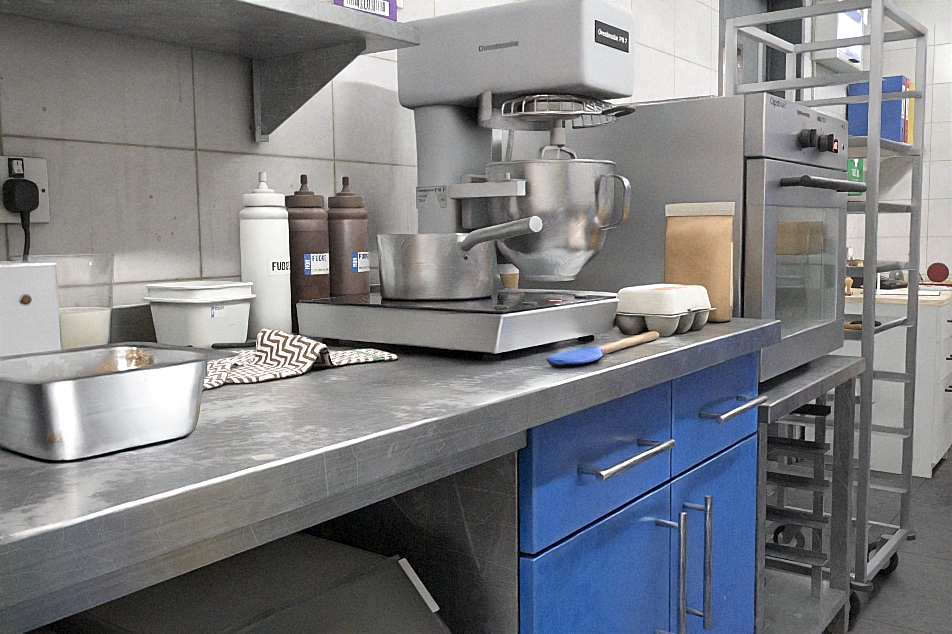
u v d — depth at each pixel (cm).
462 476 104.7
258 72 147.6
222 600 93.2
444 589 107.8
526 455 99.4
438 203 160.8
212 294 123.4
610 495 114.5
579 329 123.9
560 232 146.4
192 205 140.4
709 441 141.1
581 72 139.8
